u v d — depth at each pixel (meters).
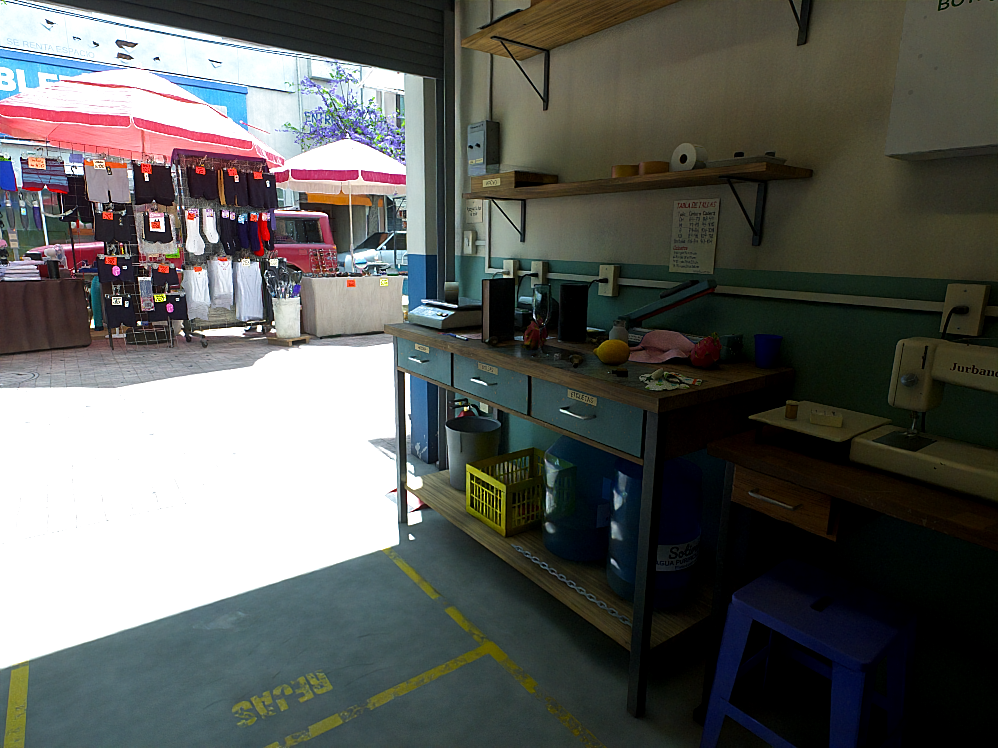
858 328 1.535
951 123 1.223
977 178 1.303
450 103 2.768
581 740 1.485
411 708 1.578
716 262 1.845
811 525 1.238
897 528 1.516
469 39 2.243
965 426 1.374
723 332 1.853
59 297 6.336
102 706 1.570
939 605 1.460
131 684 1.648
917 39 1.253
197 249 6.650
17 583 2.118
